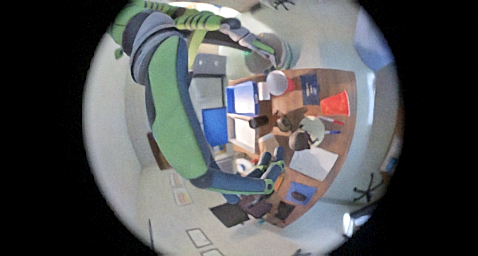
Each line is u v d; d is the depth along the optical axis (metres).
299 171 0.360
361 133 0.362
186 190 1.108
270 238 0.287
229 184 0.054
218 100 2.108
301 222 0.398
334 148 0.236
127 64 0.551
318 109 0.289
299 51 0.842
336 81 0.205
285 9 0.614
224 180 0.053
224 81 2.136
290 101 0.379
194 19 0.177
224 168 1.143
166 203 0.610
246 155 0.665
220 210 0.521
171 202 0.693
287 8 0.574
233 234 0.408
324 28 0.405
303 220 0.418
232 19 0.190
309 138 0.267
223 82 2.174
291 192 0.392
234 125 0.705
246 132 0.617
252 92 0.531
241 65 1.641
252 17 1.141
